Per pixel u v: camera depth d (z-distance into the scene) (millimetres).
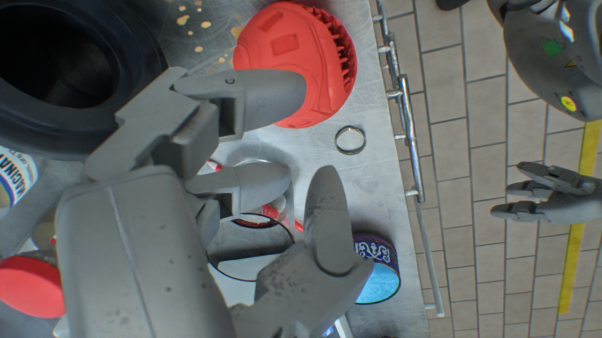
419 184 558
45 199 465
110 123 239
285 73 170
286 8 260
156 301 97
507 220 1604
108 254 100
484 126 1358
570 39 469
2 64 293
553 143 1373
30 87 328
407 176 1514
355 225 446
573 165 1420
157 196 113
